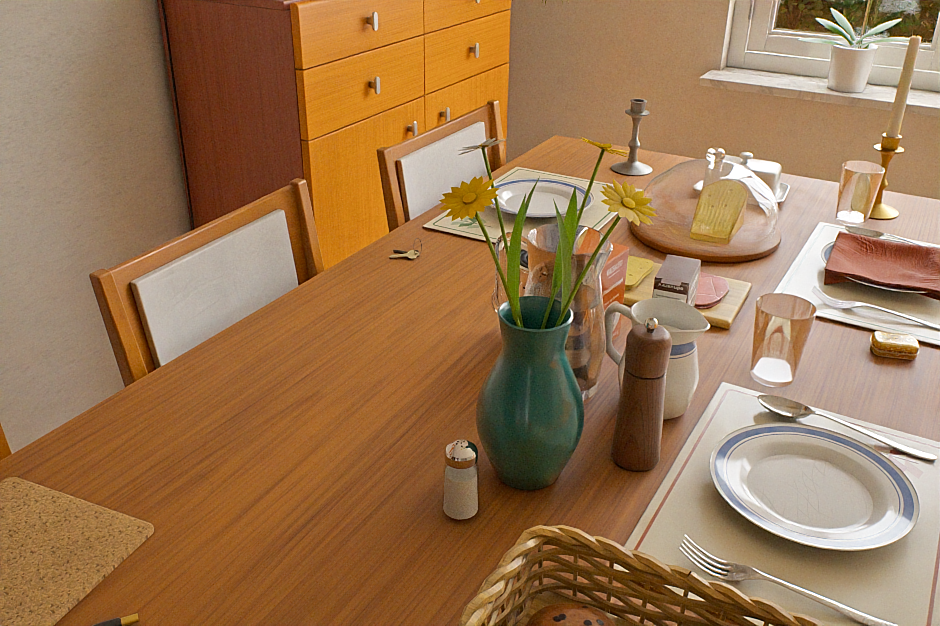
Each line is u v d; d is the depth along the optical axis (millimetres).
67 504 916
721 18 2838
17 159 1914
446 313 1308
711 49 2893
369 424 1055
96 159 2091
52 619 780
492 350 1213
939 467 985
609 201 743
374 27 2129
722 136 2991
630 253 1508
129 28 2082
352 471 976
